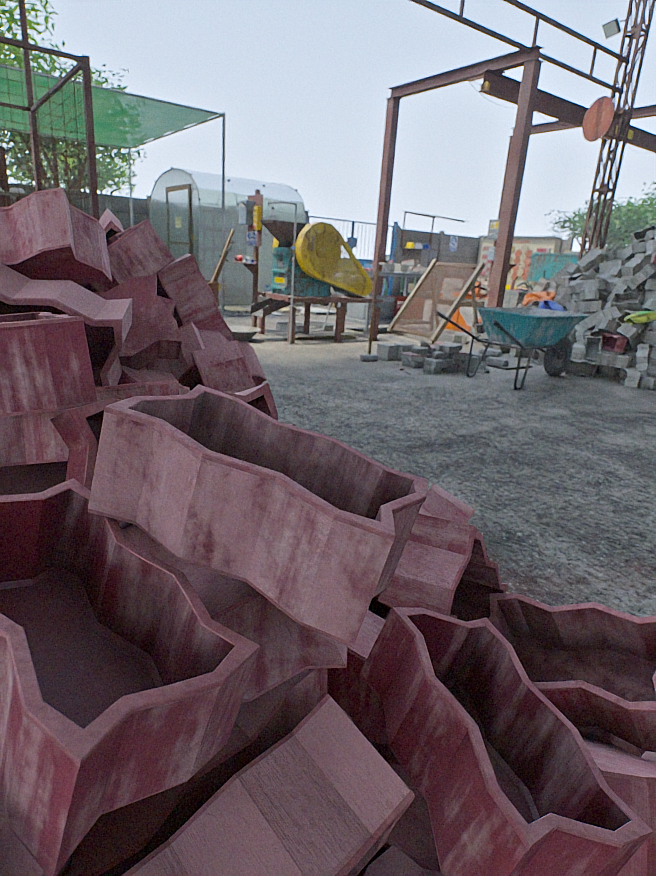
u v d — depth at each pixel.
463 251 16.482
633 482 2.631
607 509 2.306
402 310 7.309
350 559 0.431
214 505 0.471
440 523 0.868
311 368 4.786
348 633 0.449
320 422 3.245
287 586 0.462
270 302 6.256
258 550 0.478
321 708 0.507
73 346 0.666
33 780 0.337
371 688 0.693
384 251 9.465
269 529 0.467
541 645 0.957
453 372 5.035
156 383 0.837
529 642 0.971
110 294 1.102
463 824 0.495
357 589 0.437
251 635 0.549
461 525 0.849
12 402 0.648
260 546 0.476
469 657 0.737
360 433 3.090
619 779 0.583
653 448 3.182
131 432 0.495
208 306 1.494
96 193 3.737
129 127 8.235
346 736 0.490
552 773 0.592
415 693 0.597
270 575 0.472
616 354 5.131
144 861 0.417
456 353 5.016
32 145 5.077
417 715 0.589
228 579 0.583
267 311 5.970
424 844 0.619
